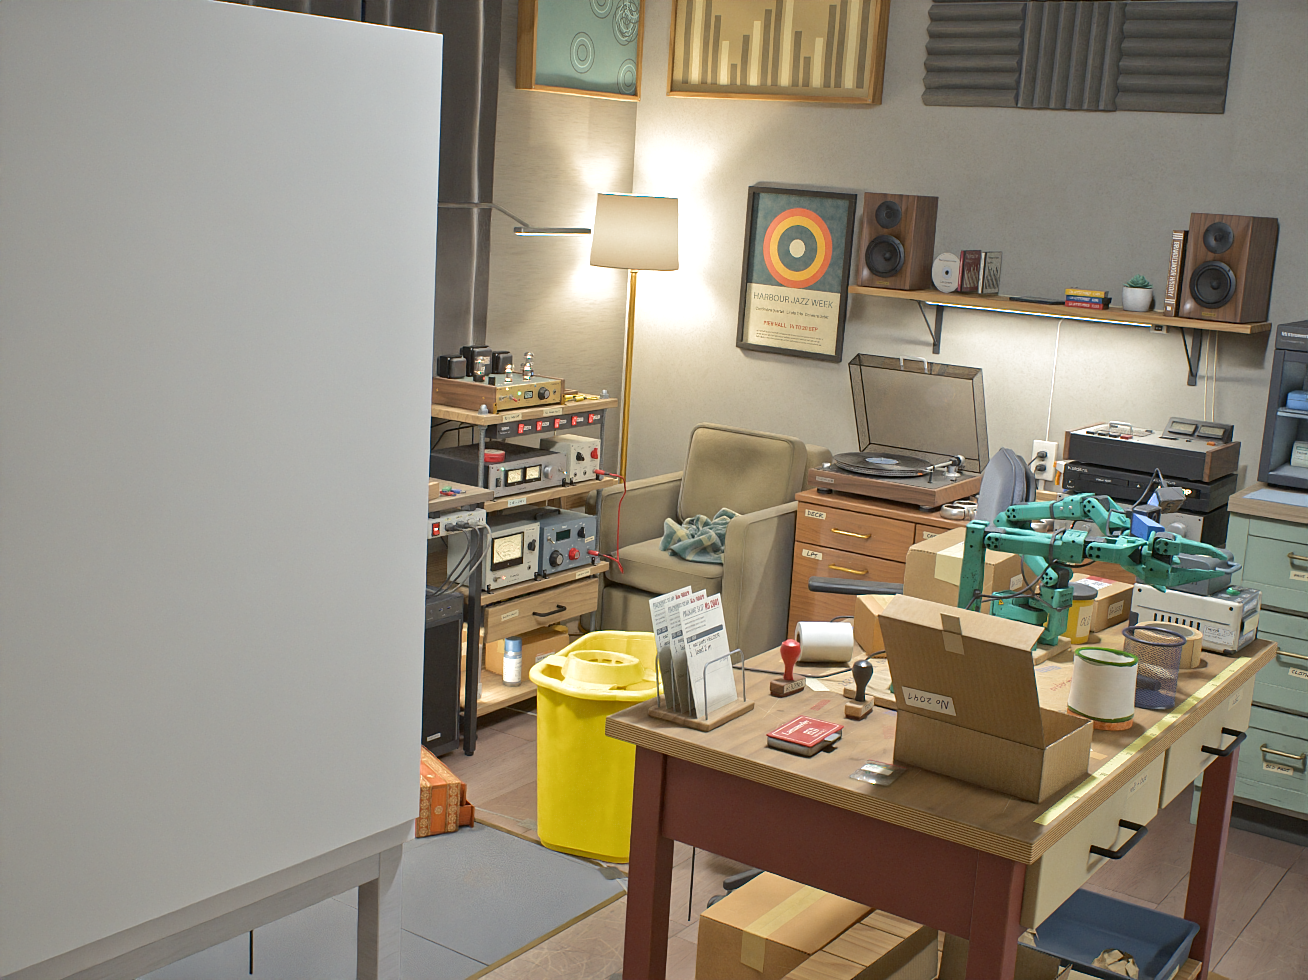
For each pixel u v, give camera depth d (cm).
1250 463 439.6
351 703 178.8
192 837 163.7
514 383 431.2
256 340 159.7
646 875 211.1
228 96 152.1
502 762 421.6
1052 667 241.5
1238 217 411.6
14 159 135.7
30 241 138.2
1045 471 472.8
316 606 172.2
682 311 543.1
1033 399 474.1
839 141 500.2
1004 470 322.6
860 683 213.1
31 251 138.4
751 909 293.8
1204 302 419.7
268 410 162.4
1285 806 390.7
